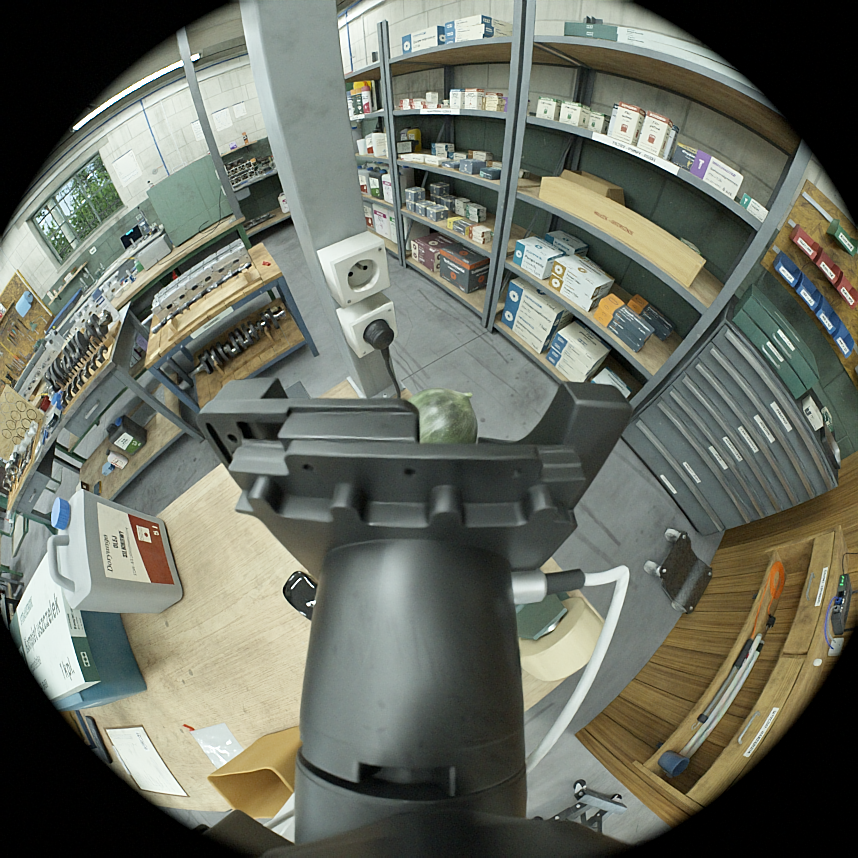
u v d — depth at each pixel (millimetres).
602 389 67
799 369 381
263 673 305
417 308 1910
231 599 365
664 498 1232
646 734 425
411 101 918
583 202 768
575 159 916
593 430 69
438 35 457
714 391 744
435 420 157
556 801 451
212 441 64
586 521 1215
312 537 61
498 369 1641
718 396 734
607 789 424
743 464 707
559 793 484
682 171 378
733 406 667
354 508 51
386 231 2209
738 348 563
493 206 1607
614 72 368
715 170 297
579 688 55
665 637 870
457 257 1668
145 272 1068
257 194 2545
